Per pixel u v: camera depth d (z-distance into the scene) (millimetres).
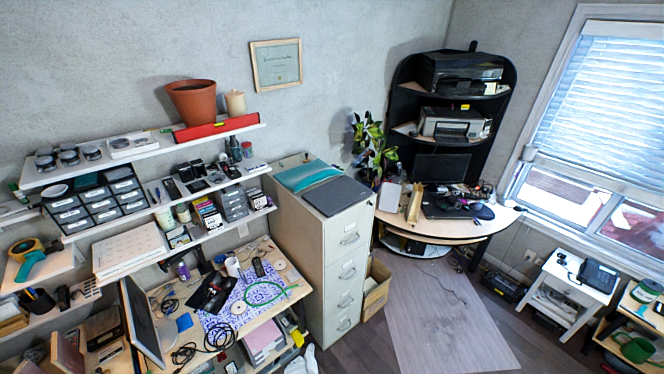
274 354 1868
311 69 1679
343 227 1448
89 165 1016
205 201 1546
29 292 1228
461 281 2575
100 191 1076
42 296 1246
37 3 918
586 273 1904
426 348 2082
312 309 1920
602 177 1846
